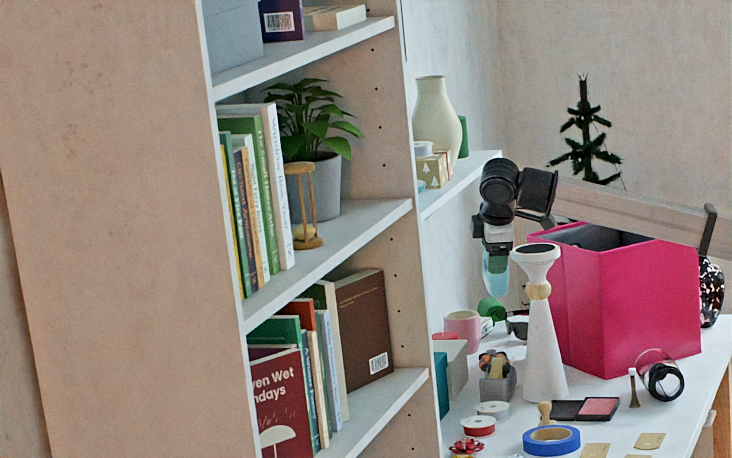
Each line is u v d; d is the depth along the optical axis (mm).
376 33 2724
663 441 3293
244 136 2351
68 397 2297
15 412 2274
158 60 2099
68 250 2220
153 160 2147
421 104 3747
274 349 2535
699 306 3774
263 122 2417
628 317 3662
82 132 2157
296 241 2612
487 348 3968
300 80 2887
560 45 4610
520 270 4860
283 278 2438
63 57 2127
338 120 2895
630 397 3557
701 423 3412
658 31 4536
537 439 3335
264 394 2478
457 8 4254
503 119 4697
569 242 3869
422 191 3507
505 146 4722
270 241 2448
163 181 2154
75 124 2155
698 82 4558
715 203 4661
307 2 2837
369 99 2870
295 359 2505
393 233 2943
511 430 3418
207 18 2223
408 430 3067
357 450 2662
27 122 2170
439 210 4127
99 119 2145
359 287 2891
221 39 2266
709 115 4581
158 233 2181
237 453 2266
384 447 3091
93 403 2291
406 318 2992
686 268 3721
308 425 2547
